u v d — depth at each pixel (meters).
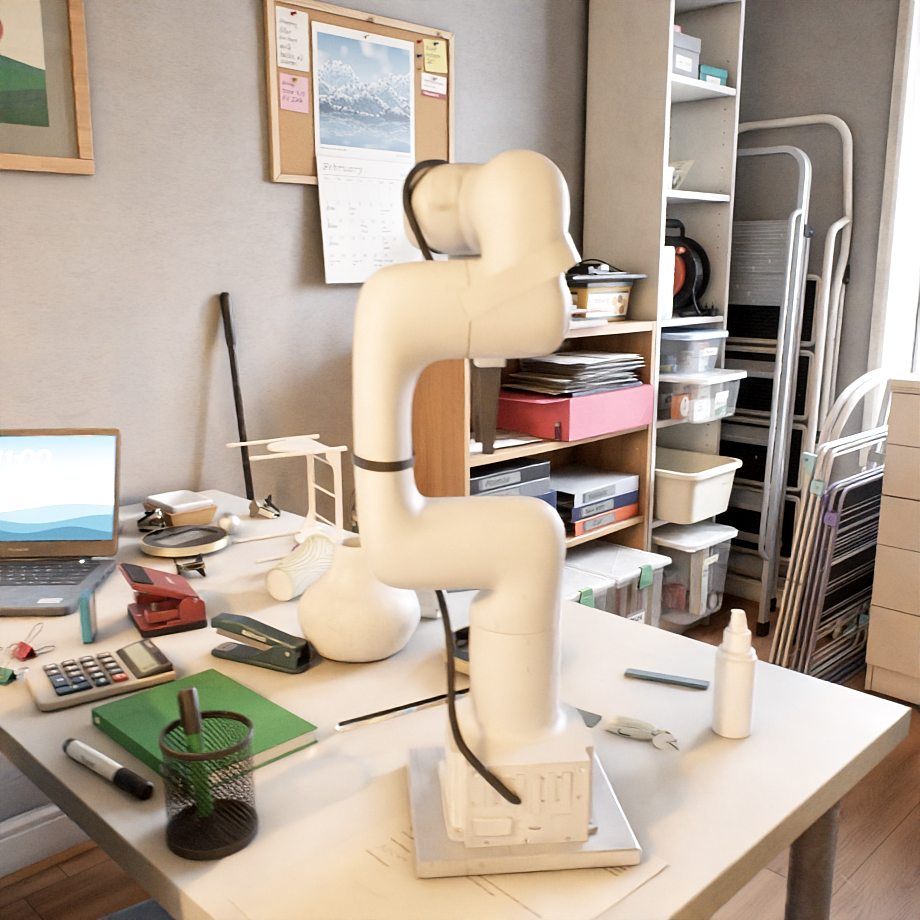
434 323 0.739
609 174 2.817
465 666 1.147
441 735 1.016
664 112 2.658
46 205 1.797
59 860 1.980
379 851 0.816
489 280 0.734
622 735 1.015
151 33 1.892
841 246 3.030
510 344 0.757
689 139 3.033
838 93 2.993
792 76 3.088
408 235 0.923
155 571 1.359
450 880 0.778
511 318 0.743
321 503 2.371
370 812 0.875
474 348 0.758
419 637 1.280
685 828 0.849
